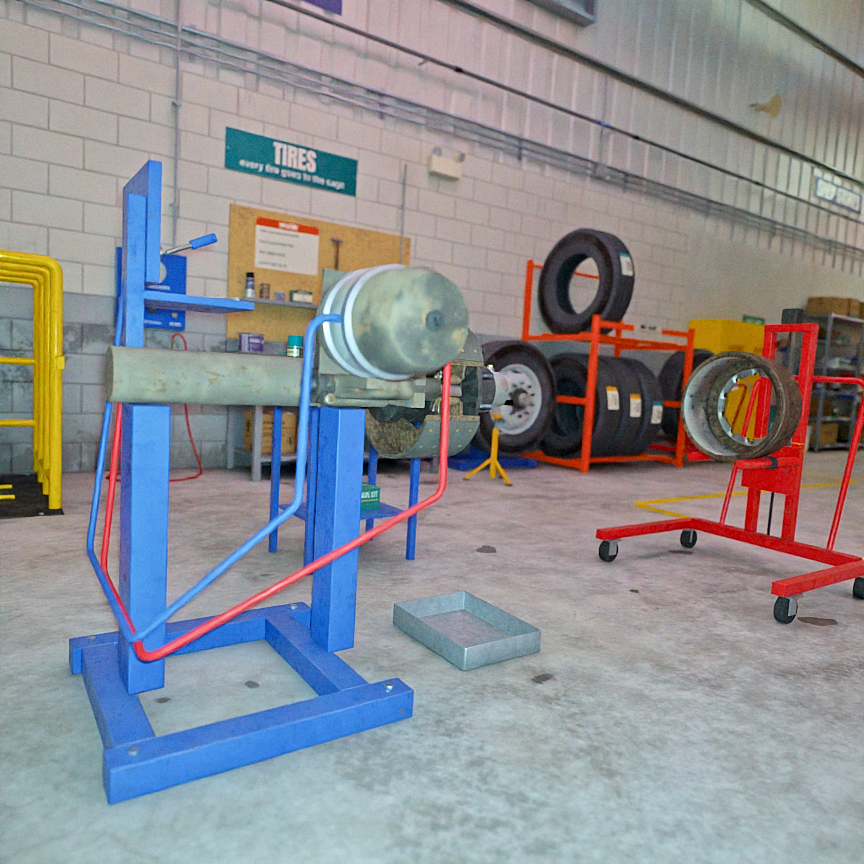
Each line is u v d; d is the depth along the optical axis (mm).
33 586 2362
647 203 7577
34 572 2508
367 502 2936
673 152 7547
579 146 6894
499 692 1781
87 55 4363
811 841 1264
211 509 3714
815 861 1211
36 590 2325
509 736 1568
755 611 2551
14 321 4300
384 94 5544
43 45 4224
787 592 2393
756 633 2322
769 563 3268
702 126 7975
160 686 1553
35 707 1572
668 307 7993
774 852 1228
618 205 7316
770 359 2820
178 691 1686
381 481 4945
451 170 5940
